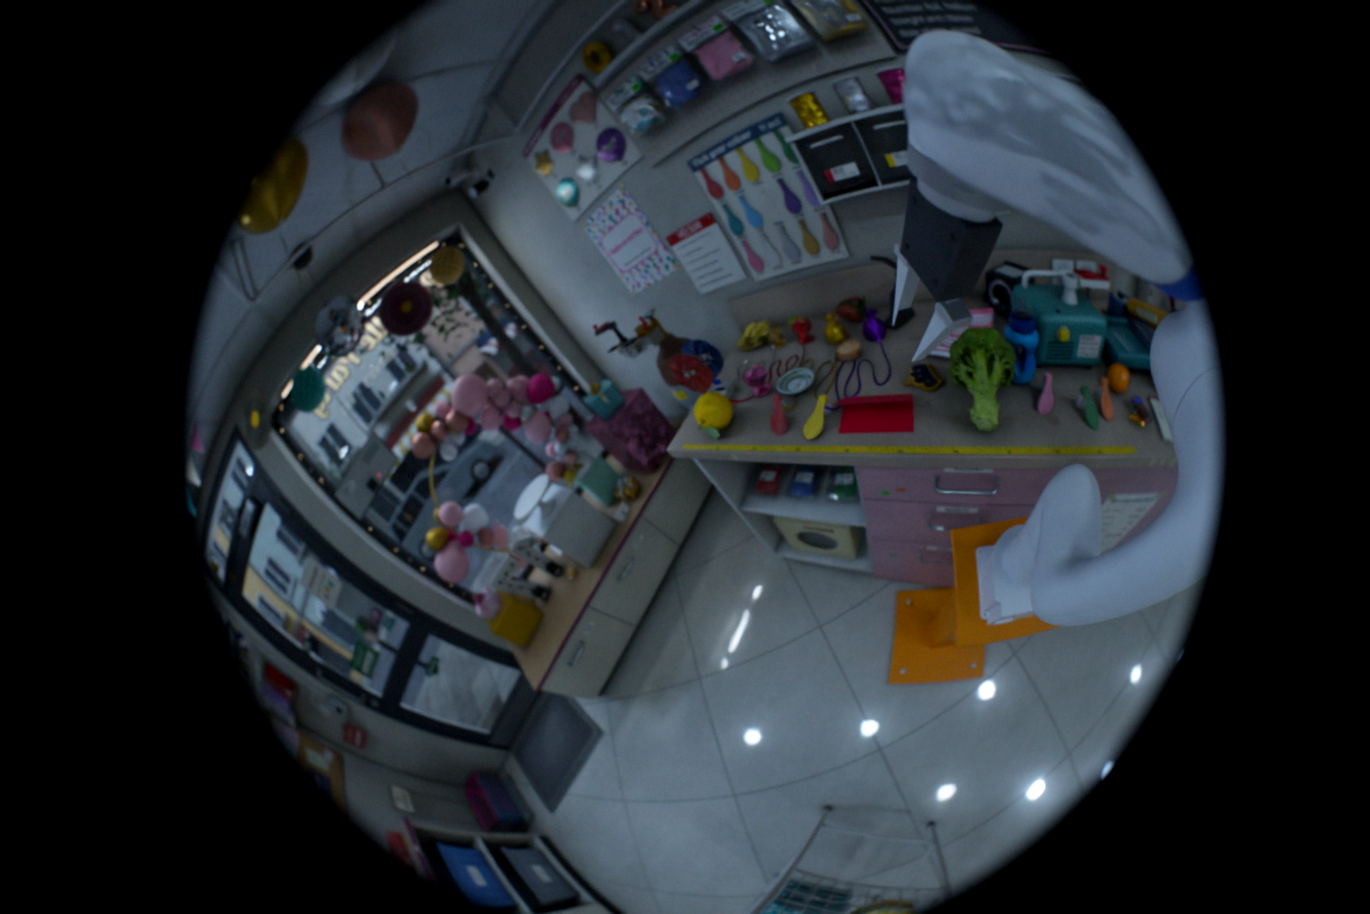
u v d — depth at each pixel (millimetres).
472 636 1062
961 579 339
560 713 1141
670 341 1093
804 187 587
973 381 360
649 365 1537
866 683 748
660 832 479
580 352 1678
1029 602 198
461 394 989
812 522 967
